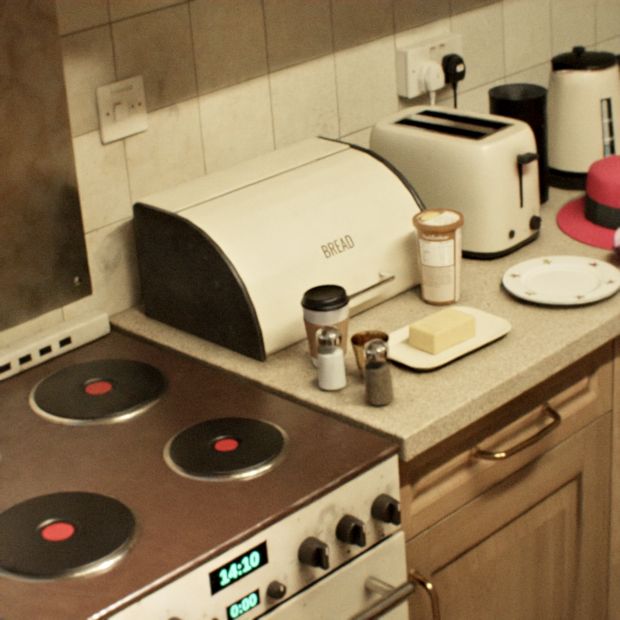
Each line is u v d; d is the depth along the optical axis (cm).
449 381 203.4
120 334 226.8
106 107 221.2
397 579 196.2
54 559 169.5
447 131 244.5
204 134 237.1
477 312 219.6
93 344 224.2
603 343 218.4
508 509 217.2
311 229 221.6
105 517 177.2
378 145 246.7
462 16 274.1
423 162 240.9
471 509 210.5
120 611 163.1
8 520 178.0
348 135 260.3
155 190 232.8
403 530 200.5
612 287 224.0
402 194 233.1
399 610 198.3
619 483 238.3
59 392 208.5
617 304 222.0
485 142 235.1
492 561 217.8
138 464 190.0
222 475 185.1
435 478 202.9
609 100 263.5
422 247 223.2
